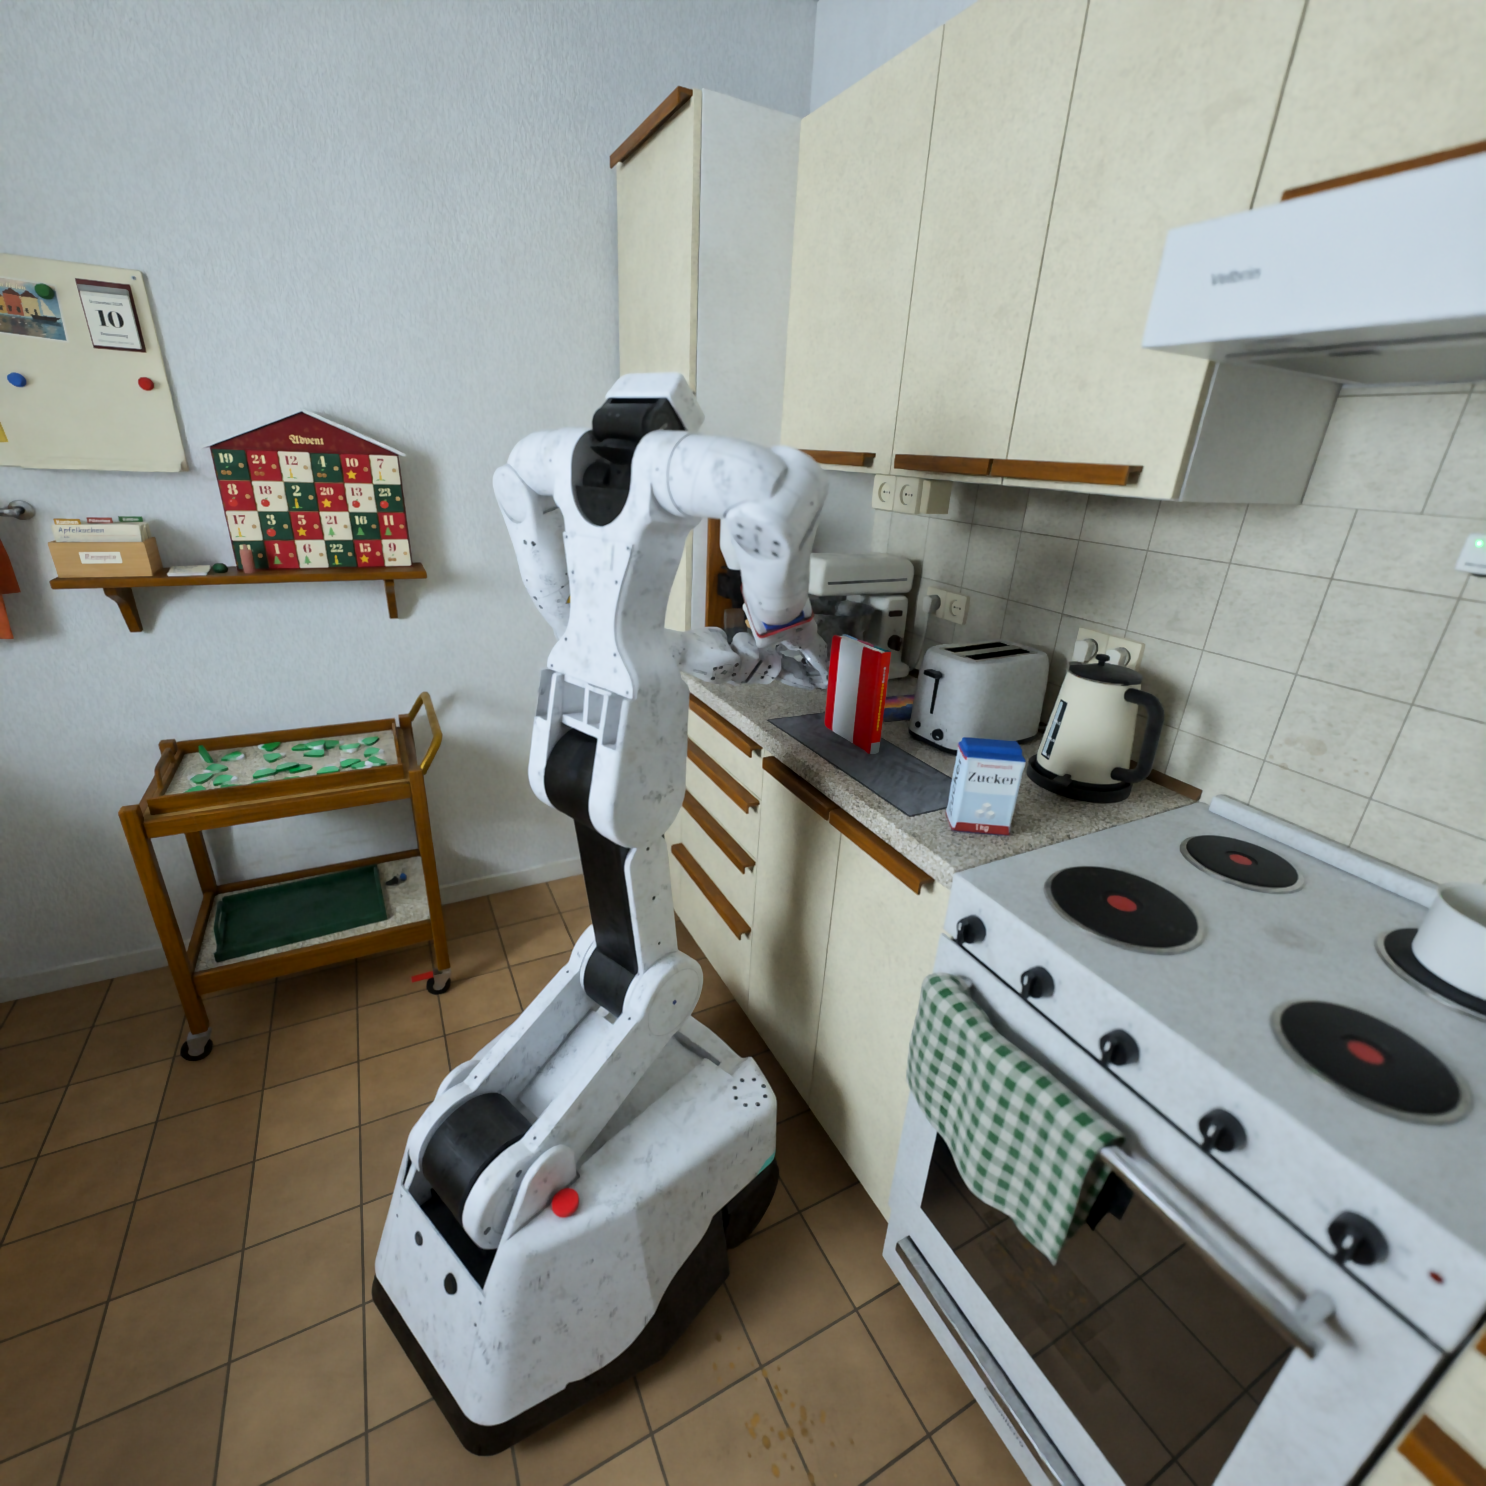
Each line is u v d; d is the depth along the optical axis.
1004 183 1.094
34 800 1.750
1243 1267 0.653
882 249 1.350
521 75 1.674
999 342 1.142
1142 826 1.169
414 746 2.066
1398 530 0.981
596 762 0.981
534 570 1.129
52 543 1.507
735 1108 1.244
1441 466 0.934
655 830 1.057
